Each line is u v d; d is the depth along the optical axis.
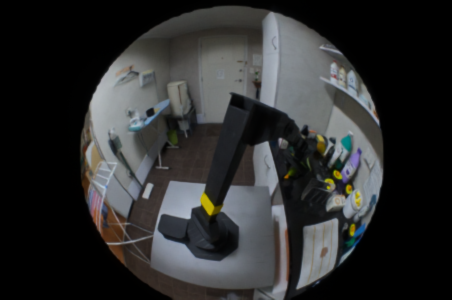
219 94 2.378
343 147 0.536
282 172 0.616
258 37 1.409
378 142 0.197
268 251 0.340
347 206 0.360
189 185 0.556
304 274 0.210
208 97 2.424
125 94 0.940
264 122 0.153
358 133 0.450
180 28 0.901
